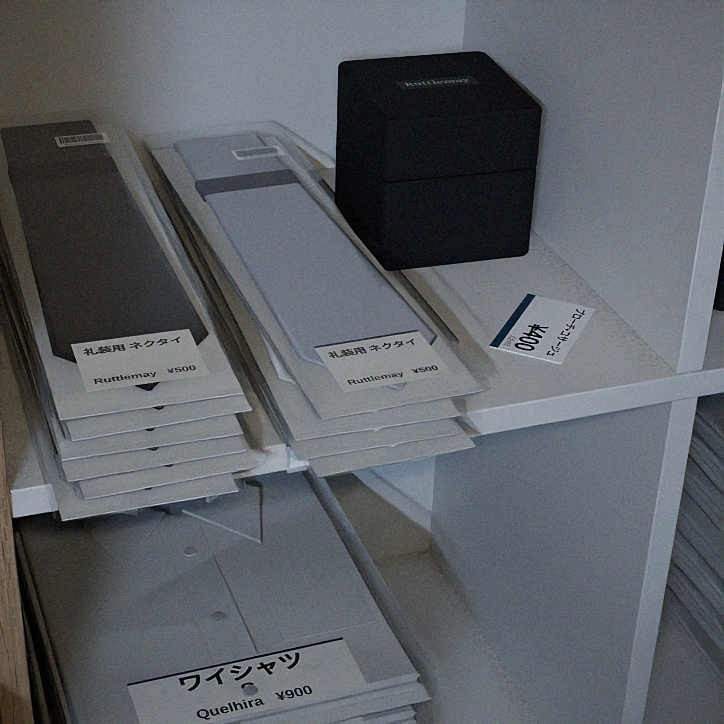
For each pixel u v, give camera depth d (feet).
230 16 3.679
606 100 3.253
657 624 3.508
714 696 4.228
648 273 3.194
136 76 3.674
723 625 4.244
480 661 4.321
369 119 3.401
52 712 3.581
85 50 3.599
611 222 3.314
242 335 3.137
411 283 3.445
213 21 3.671
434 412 2.838
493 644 4.352
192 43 3.680
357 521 4.600
